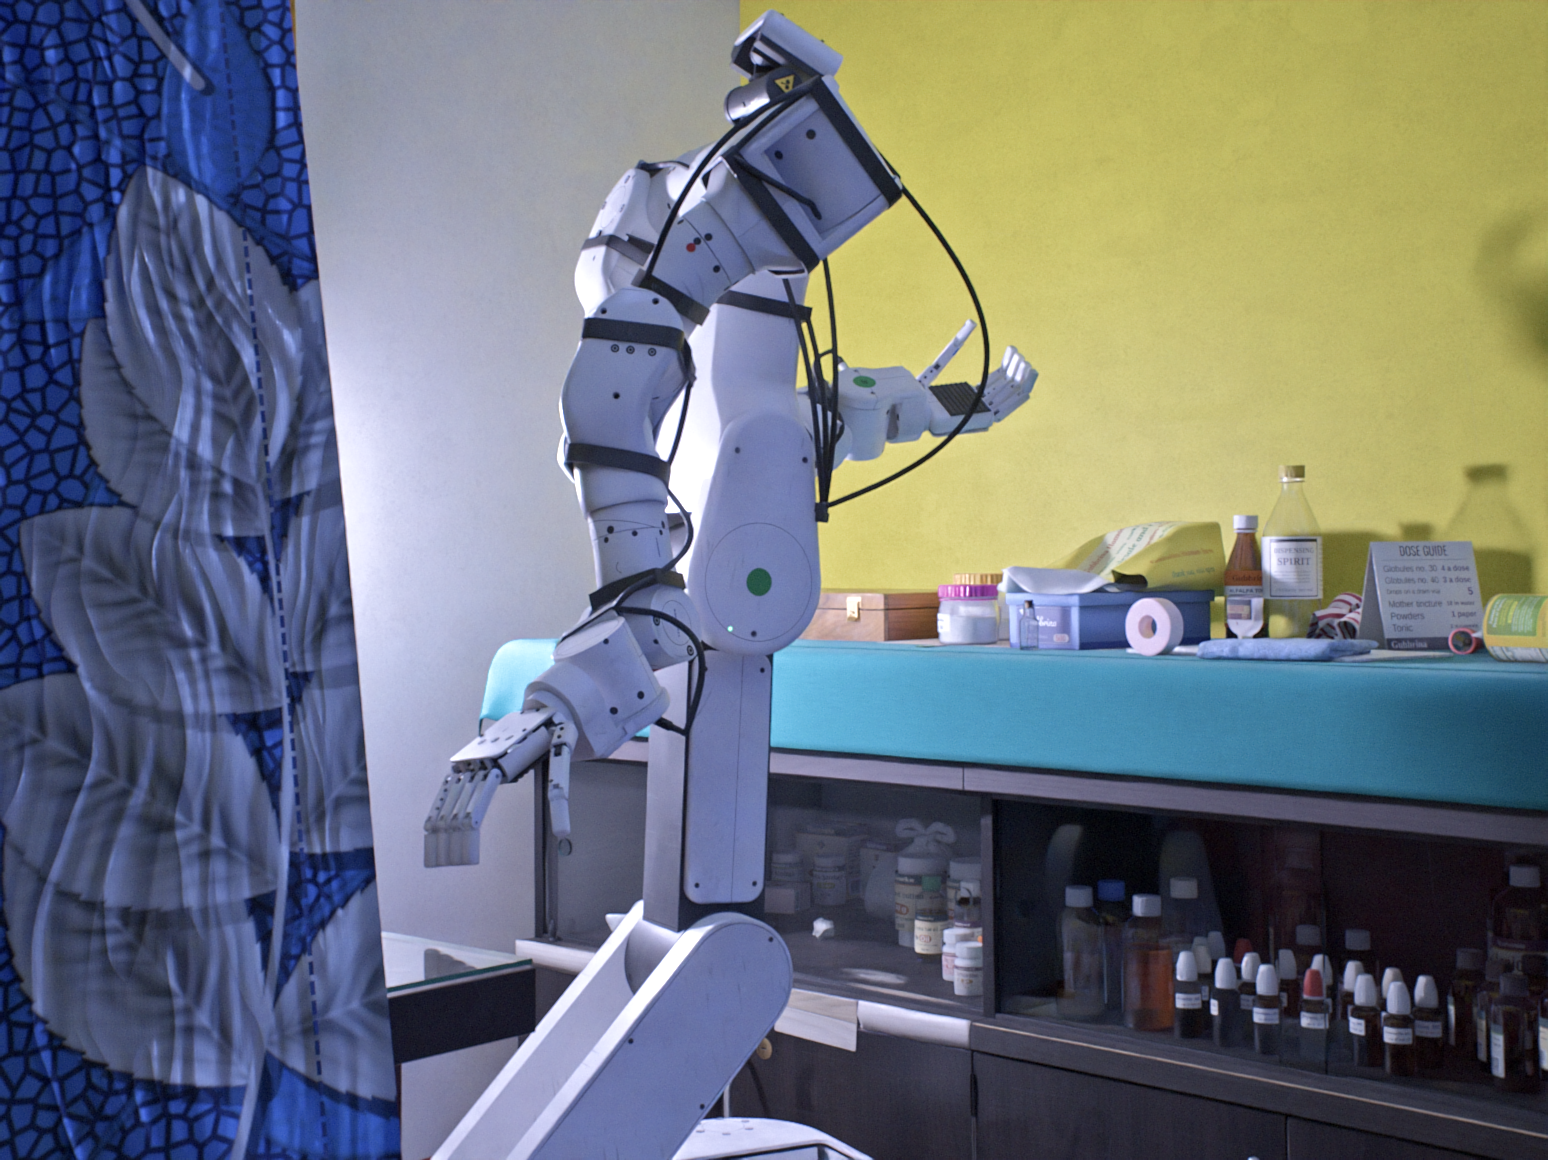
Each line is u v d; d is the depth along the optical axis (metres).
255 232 0.413
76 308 0.400
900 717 2.610
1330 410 2.985
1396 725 2.175
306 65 3.085
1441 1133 2.177
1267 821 2.339
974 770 2.551
